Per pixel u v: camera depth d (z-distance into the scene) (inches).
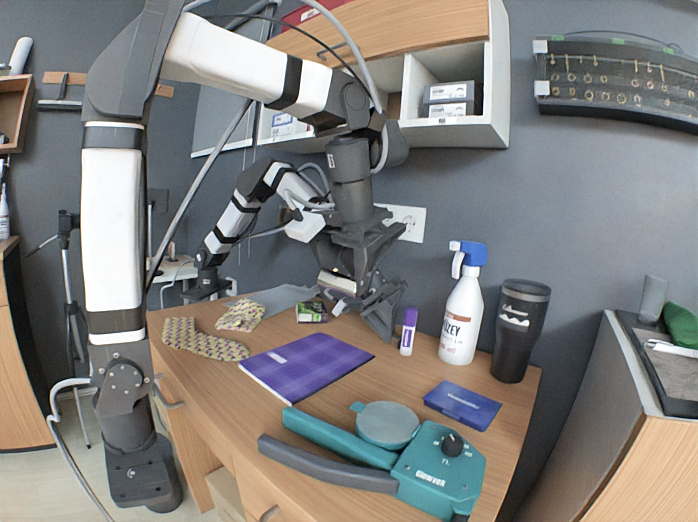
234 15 9.42
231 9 48.63
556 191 20.05
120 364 8.17
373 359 21.50
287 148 32.88
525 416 14.84
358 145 14.03
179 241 60.48
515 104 21.15
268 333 23.94
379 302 23.01
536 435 21.39
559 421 20.19
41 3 17.53
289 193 12.97
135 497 6.65
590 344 18.89
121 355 8.43
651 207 15.54
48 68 27.90
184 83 53.48
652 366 8.54
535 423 21.51
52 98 31.21
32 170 31.58
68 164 37.88
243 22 43.44
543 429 21.03
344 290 16.75
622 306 17.32
